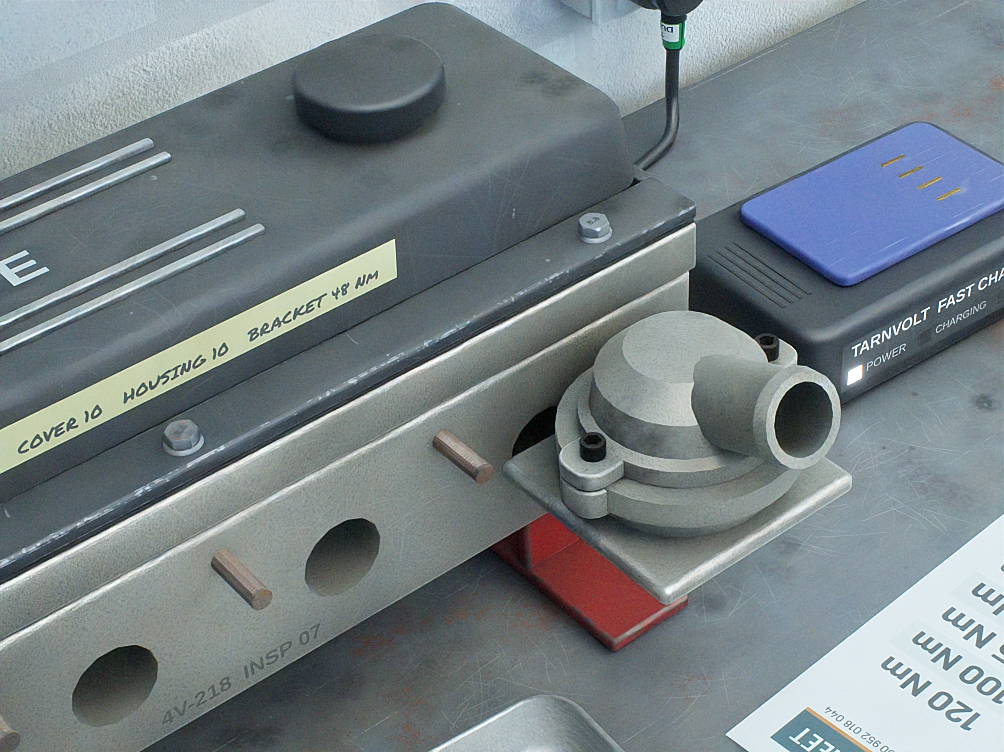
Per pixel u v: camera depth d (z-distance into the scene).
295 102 0.717
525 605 0.805
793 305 0.872
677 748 0.744
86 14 0.881
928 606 0.792
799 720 0.750
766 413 0.639
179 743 0.758
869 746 0.739
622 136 0.731
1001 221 0.912
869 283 0.881
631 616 0.789
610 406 0.682
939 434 0.871
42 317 0.641
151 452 0.639
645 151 1.057
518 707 0.725
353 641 0.794
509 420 0.722
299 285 0.659
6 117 0.880
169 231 0.675
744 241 0.911
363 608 0.720
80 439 0.633
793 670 0.770
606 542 0.697
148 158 0.706
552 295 0.706
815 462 0.653
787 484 0.689
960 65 1.107
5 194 0.697
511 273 0.703
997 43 1.123
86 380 0.626
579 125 0.716
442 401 0.694
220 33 0.931
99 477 0.631
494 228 0.707
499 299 0.692
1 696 0.629
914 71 1.105
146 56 0.912
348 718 0.763
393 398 0.677
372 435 0.680
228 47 0.937
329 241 0.668
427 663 0.783
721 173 1.037
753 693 0.763
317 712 0.767
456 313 0.687
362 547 0.716
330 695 0.773
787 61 1.120
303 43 0.964
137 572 0.641
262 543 0.671
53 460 0.629
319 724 0.762
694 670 0.773
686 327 0.692
